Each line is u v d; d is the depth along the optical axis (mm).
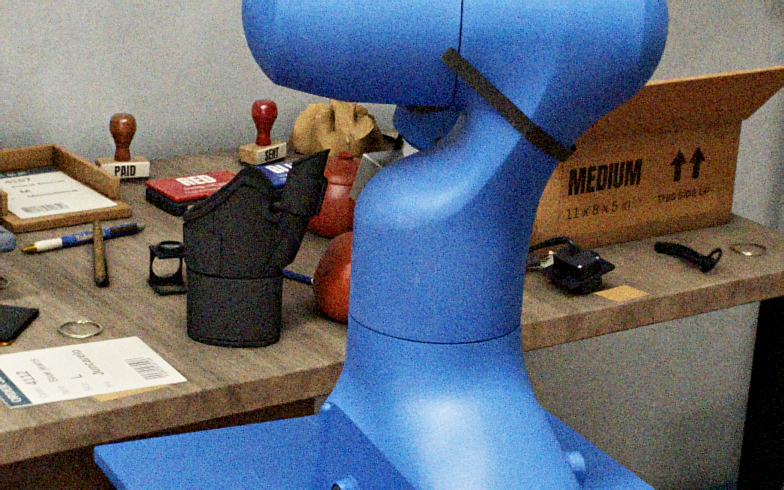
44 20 2067
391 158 1819
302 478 1328
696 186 2015
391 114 2376
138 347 1627
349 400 1229
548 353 2655
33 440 1476
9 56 2056
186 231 1629
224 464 1342
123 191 2050
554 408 2694
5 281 1766
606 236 1961
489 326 1202
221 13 2192
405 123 1801
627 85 1161
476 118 1166
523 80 1144
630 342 2743
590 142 1909
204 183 2021
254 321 1637
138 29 2136
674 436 2858
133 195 2038
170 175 2115
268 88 2259
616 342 2727
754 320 2885
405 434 1190
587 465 1374
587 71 1146
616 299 1812
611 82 1155
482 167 1162
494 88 1142
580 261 1814
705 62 2665
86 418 1498
